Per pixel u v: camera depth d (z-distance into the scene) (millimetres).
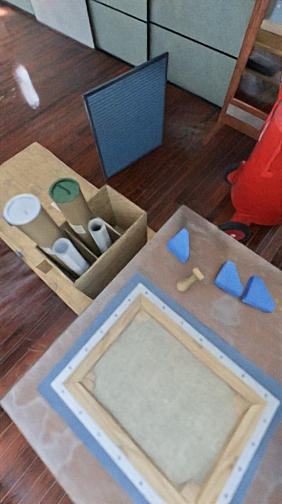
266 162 1001
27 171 1082
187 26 1679
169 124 1927
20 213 508
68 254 561
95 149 1814
